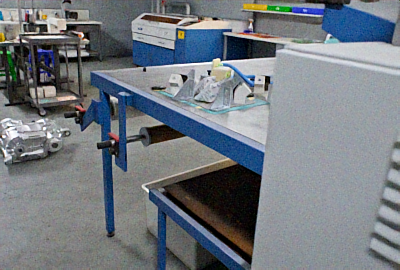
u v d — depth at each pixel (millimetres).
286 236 523
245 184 1733
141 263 1923
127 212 2369
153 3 8614
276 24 5842
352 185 424
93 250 1999
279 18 5774
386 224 398
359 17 676
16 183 2640
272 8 5464
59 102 4107
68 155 3143
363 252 427
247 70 2166
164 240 1658
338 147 430
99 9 7915
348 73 404
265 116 1306
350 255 442
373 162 398
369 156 401
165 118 1378
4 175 2743
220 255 1290
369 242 419
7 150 2846
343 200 437
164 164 3079
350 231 437
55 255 1942
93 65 7137
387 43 625
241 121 1236
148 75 1872
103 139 1914
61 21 4799
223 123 1206
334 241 458
